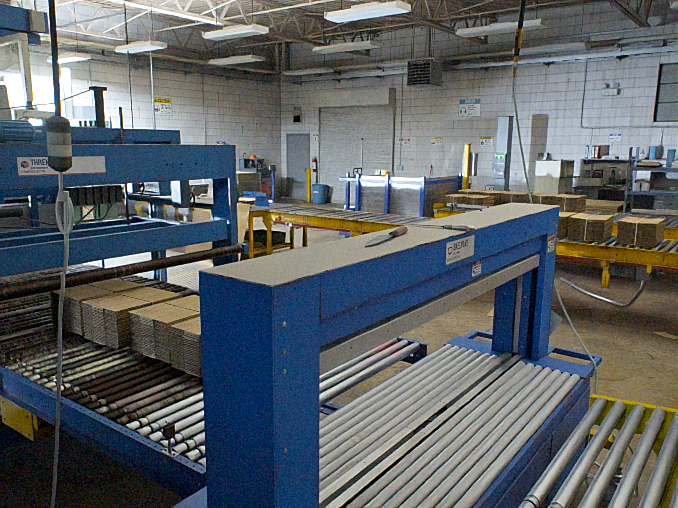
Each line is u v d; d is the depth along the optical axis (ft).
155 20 48.186
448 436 7.454
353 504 6.046
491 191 30.286
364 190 31.911
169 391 8.822
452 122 49.710
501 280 8.516
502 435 7.612
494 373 9.502
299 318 4.666
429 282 6.625
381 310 5.843
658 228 18.610
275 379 4.519
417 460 6.896
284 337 4.544
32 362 10.104
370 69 53.598
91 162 11.048
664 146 40.455
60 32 42.144
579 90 43.219
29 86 22.337
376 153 54.698
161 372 9.577
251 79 56.792
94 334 11.034
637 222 18.608
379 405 8.342
